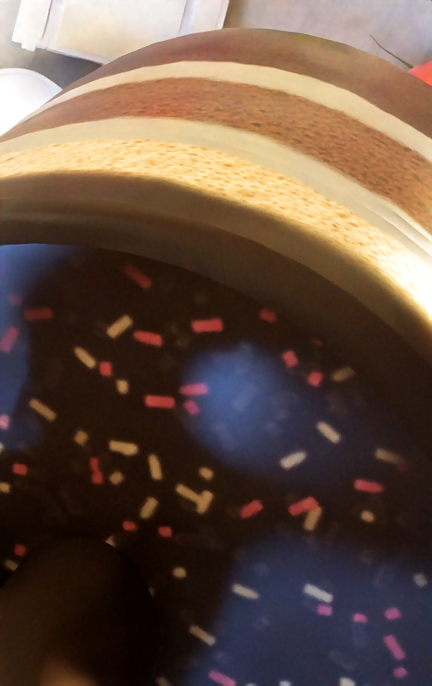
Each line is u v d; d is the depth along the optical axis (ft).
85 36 1.445
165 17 1.454
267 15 1.496
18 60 1.466
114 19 1.447
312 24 1.503
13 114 1.369
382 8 1.512
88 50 1.447
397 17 1.515
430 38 1.522
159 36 1.455
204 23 1.460
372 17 1.511
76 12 1.441
